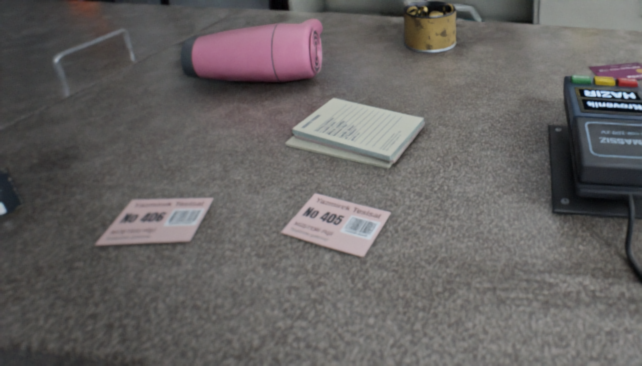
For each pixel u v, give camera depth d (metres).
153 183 0.372
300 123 0.458
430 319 0.265
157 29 0.764
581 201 0.368
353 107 0.494
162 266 0.290
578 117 0.379
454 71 0.623
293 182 0.388
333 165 0.414
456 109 0.523
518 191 0.386
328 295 0.278
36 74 0.575
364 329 0.256
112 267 0.286
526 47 0.713
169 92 0.538
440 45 0.685
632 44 0.734
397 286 0.288
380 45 0.710
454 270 0.303
